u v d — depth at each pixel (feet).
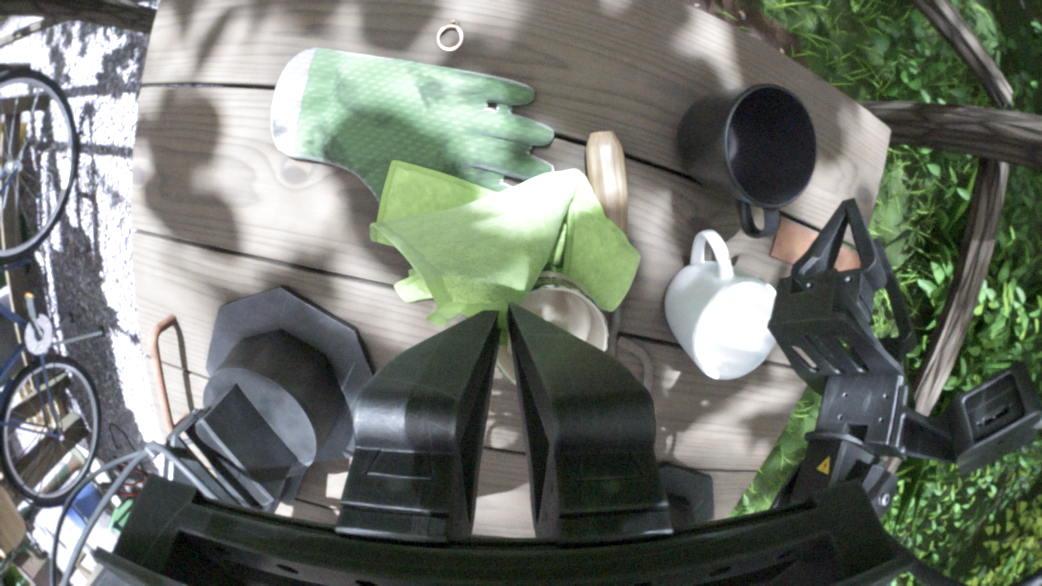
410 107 0.981
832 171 1.115
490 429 1.390
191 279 1.160
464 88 0.975
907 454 0.395
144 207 1.059
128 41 2.704
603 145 1.001
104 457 4.727
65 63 2.599
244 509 0.198
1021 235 2.466
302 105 0.968
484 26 0.962
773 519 0.188
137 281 1.147
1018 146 0.515
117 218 3.418
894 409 0.427
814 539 0.174
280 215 1.111
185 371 1.289
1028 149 0.472
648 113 1.057
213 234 1.114
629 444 0.232
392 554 0.181
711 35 0.971
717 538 0.184
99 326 3.816
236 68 0.943
